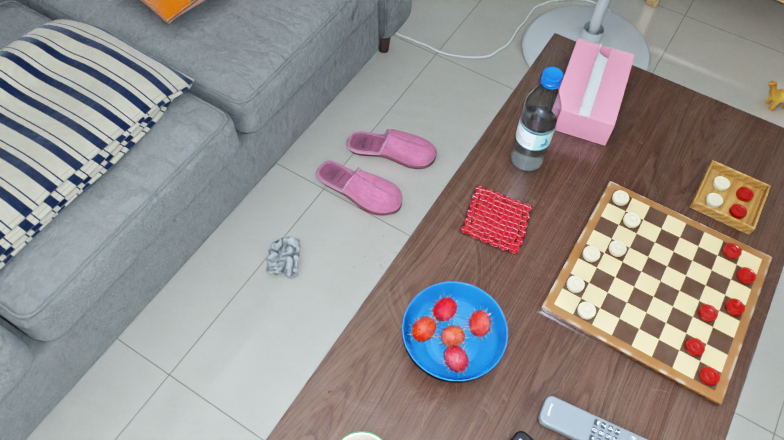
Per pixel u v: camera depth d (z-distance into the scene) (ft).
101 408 4.530
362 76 6.268
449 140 5.862
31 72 4.133
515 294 3.469
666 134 4.079
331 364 3.246
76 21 4.408
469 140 5.865
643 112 4.174
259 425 4.485
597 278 3.484
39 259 3.588
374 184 5.345
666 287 3.462
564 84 4.027
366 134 5.813
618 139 4.051
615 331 3.323
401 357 3.271
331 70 5.270
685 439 3.077
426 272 3.531
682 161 3.967
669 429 3.101
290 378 4.666
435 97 6.138
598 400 3.170
